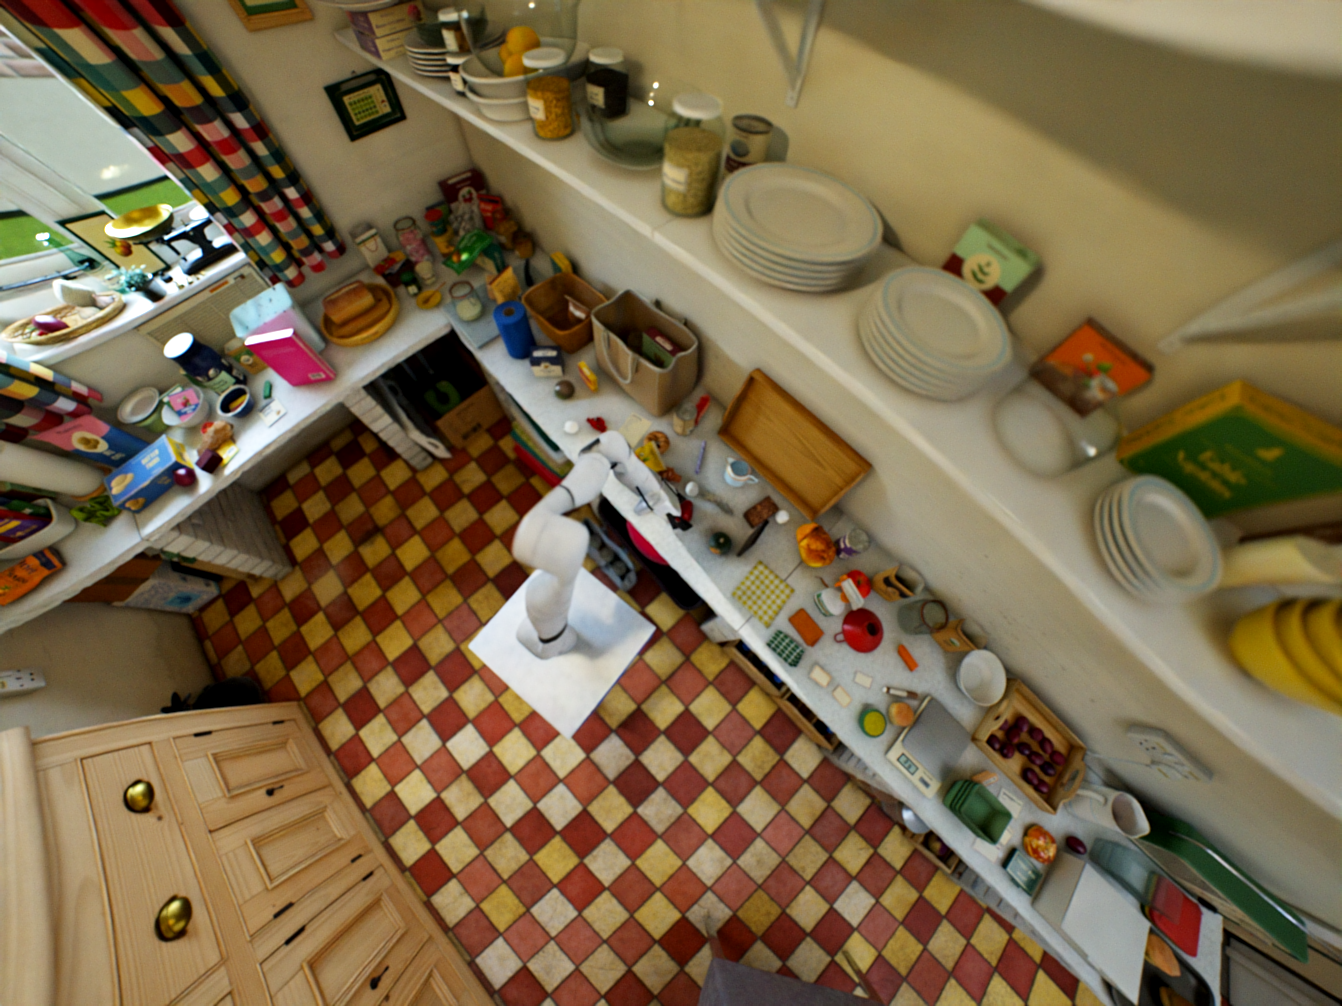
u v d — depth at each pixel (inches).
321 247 59.43
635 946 55.39
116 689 50.05
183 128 37.44
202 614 70.19
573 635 45.90
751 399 52.00
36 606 42.56
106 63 32.47
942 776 41.11
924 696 45.68
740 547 51.90
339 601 73.98
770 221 24.20
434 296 65.57
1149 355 19.63
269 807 46.70
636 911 57.70
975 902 58.93
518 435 84.09
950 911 58.38
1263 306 15.42
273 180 48.31
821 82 23.63
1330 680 14.12
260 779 48.67
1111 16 7.98
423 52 34.28
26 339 42.13
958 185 22.15
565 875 59.32
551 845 60.96
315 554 77.14
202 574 68.50
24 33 31.90
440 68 34.46
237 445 53.20
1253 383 16.93
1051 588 35.10
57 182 41.31
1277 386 16.44
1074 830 39.58
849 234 23.89
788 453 52.23
